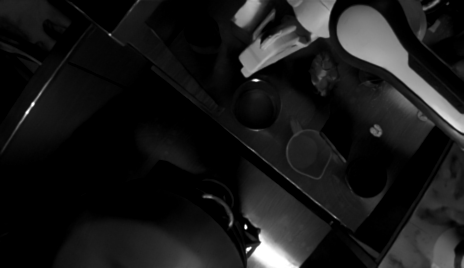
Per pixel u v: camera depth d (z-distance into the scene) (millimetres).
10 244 930
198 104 967
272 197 1131
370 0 385
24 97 611
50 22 878
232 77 964
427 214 990
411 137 935
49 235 744
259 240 1067
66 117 769
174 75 463
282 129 955
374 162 874
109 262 644
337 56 951
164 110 1154
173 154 1150
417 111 936
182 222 696
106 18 225
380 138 940
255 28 848
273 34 512
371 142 941
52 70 609
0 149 612
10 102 946
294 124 952
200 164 1144
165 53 383
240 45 965
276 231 1128
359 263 1716
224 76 965
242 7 845
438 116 393
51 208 1054
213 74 967
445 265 918
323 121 949
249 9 844
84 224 683
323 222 1120
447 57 934
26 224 950
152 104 1156
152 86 1130
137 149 1156
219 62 967
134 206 698
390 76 406
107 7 225
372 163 874
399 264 991
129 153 1157
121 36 239
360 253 1162
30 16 907
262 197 1132
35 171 800
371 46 398
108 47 725
